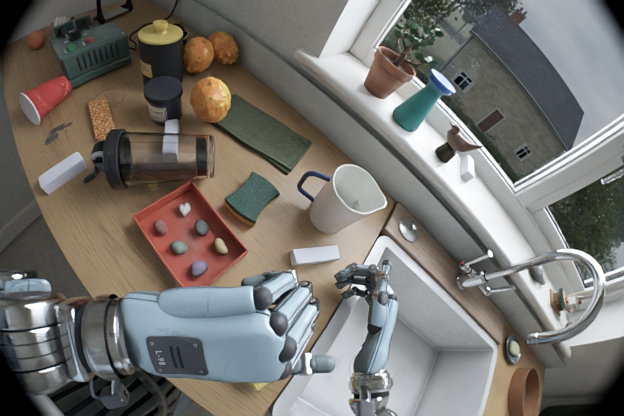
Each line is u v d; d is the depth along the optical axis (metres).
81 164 0.278
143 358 0.109
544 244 0.552
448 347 0.647
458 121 0.546
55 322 0.085
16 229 0.614
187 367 0.118
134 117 0.377
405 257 0.515
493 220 0.510
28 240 0.665
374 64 0.453
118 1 0.511
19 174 0.543
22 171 0.553
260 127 0.492
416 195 0.537
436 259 0.546
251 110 0.505
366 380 0.247
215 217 0.361
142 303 0.121
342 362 0.551
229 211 0.388
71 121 0.305
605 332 0.387
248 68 0.576
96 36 0.308
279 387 0.288
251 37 0.505
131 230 0.298
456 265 0.573
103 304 0.107
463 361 0.568
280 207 0.436
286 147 0.499
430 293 0.522
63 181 0.260
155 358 0.110
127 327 0.109
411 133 0.498
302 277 0.391
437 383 0.576
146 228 0.309
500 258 0.485
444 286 0.519
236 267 0.351
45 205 0.235
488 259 0.513
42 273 0.659
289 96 0.566
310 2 0.399
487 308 0.557
